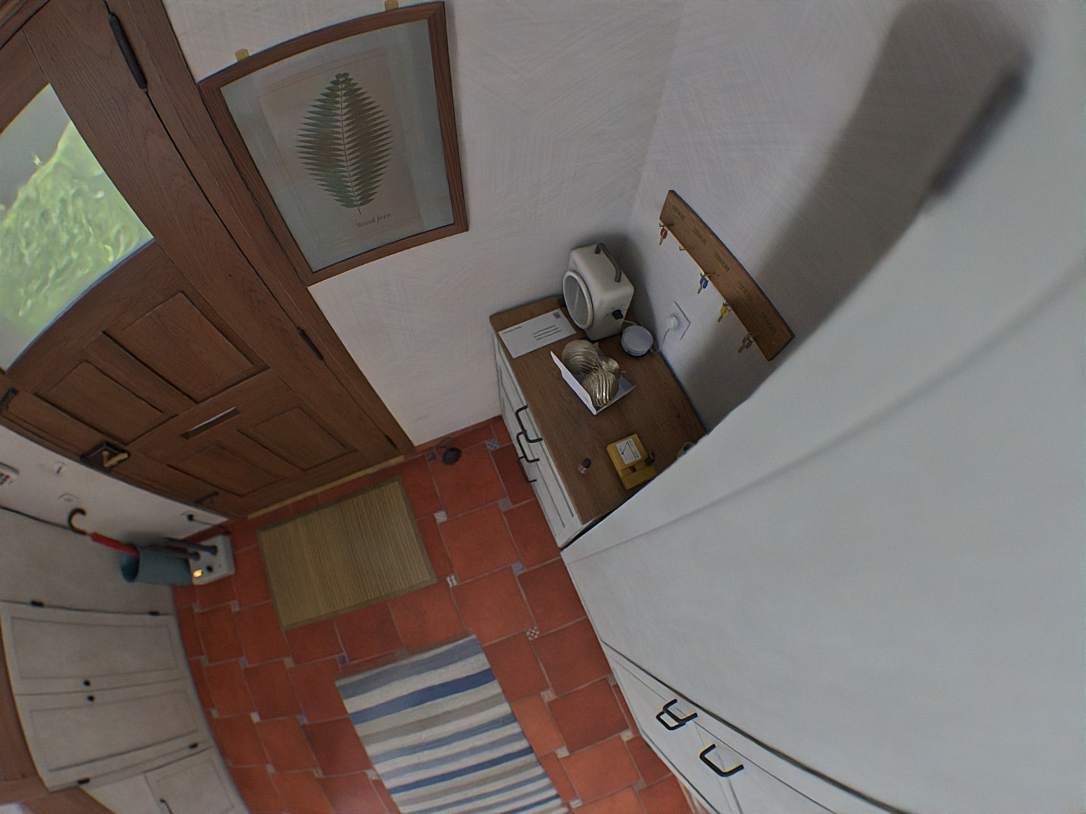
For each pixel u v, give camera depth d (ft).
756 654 1.267
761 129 1.694
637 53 1.852
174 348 2.486
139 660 3.728
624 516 2.267
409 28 1.324
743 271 2.425
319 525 6.053
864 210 1.375
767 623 1.151
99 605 3.397
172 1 0.497
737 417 0.997
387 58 1.451
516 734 5.002
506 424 6.391
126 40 0.495
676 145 2.438
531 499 6.389
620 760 4.858
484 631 5.610
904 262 0.402
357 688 5.126
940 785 0.366
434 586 5.827
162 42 0.659
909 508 0.543
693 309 3.230
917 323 0.421
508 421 6.188
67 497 2.836
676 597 1.937
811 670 0.939
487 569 5.960
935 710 0.452
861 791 0.667
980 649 0.361
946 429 0.432
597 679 5.378
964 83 0.482
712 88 1.813
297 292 2.727
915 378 0.457
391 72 1.544
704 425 3.752
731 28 1.359
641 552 2.261
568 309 4.011
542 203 2.996
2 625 1.360
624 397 3.787
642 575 2.391
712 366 3.290
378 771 4.605
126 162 1.089
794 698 1.049
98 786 1.522
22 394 1.538
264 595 5.559
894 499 0.578
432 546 6.054
